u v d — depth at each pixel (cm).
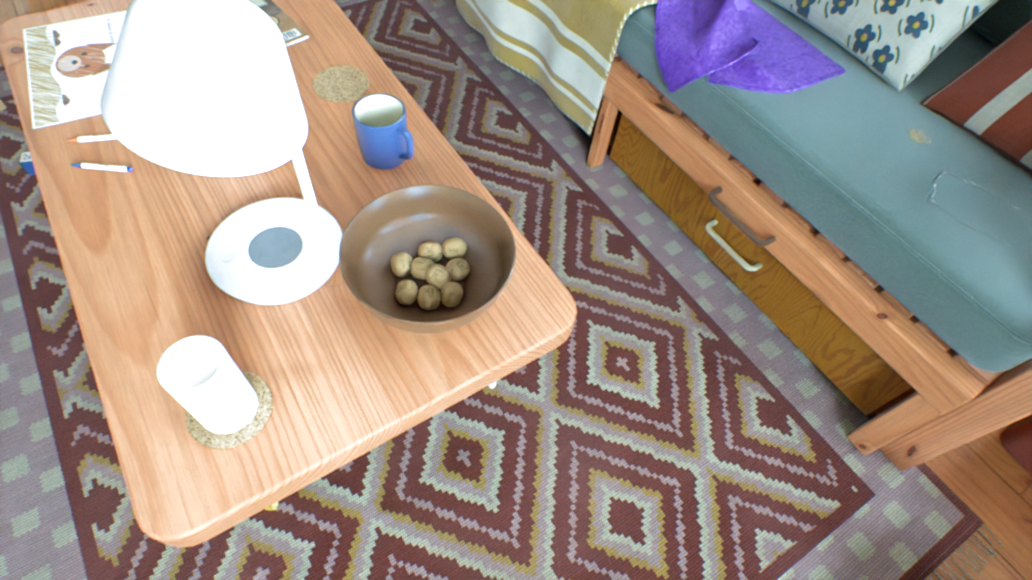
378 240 81.7
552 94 153.6
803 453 116.4
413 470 109.5
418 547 102.2
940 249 92.2
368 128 86.2
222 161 56.3
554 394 119.9
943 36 108.8
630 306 133.2
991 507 113.5
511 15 150.6
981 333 88.5
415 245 83.8
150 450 67.1
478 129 162.5
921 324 99.3
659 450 114.8
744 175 116.5
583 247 141.8
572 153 159.7
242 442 67.8
